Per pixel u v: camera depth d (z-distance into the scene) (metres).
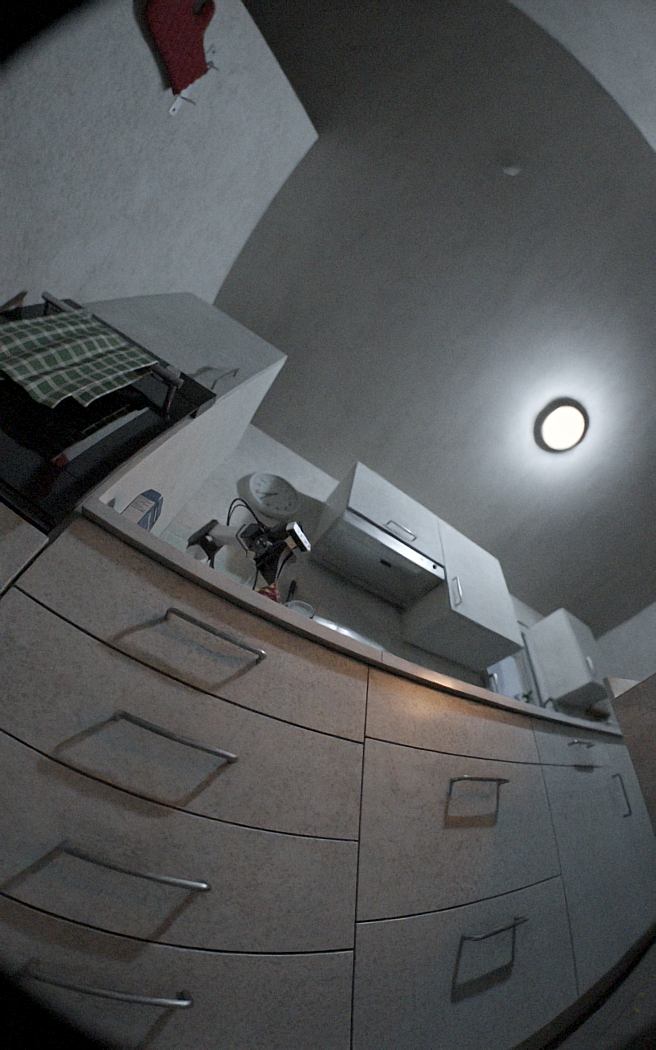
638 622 3.124
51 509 0.350
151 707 0.331
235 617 0.507
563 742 0.871
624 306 1.446
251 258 1.356
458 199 1.197
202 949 0.165
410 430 1.972
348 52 0.706
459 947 0.292
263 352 1.275
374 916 0.289
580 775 0.806
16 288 0.408
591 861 0.566
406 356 1.704
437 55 0.717
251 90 0.512
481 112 0.905
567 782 0.747
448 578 1.597
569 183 1.086
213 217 0.935
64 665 0.281
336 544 1.463
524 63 0.702
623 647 3.124
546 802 0.645
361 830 0.385
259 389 1.327
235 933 0.196
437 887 0.366
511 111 0.885
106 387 0.510
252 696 0.439
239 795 0.328
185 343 0.914
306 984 0.178
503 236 1.297
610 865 0.585
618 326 1.520
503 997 0.230
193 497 1.301
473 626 1.524
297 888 0.276
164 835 0.238
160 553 0.460
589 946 0.357
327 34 0.630
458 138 1.001
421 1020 0.175
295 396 1.837
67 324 0.467
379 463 2.110
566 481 2.170
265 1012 0.131
